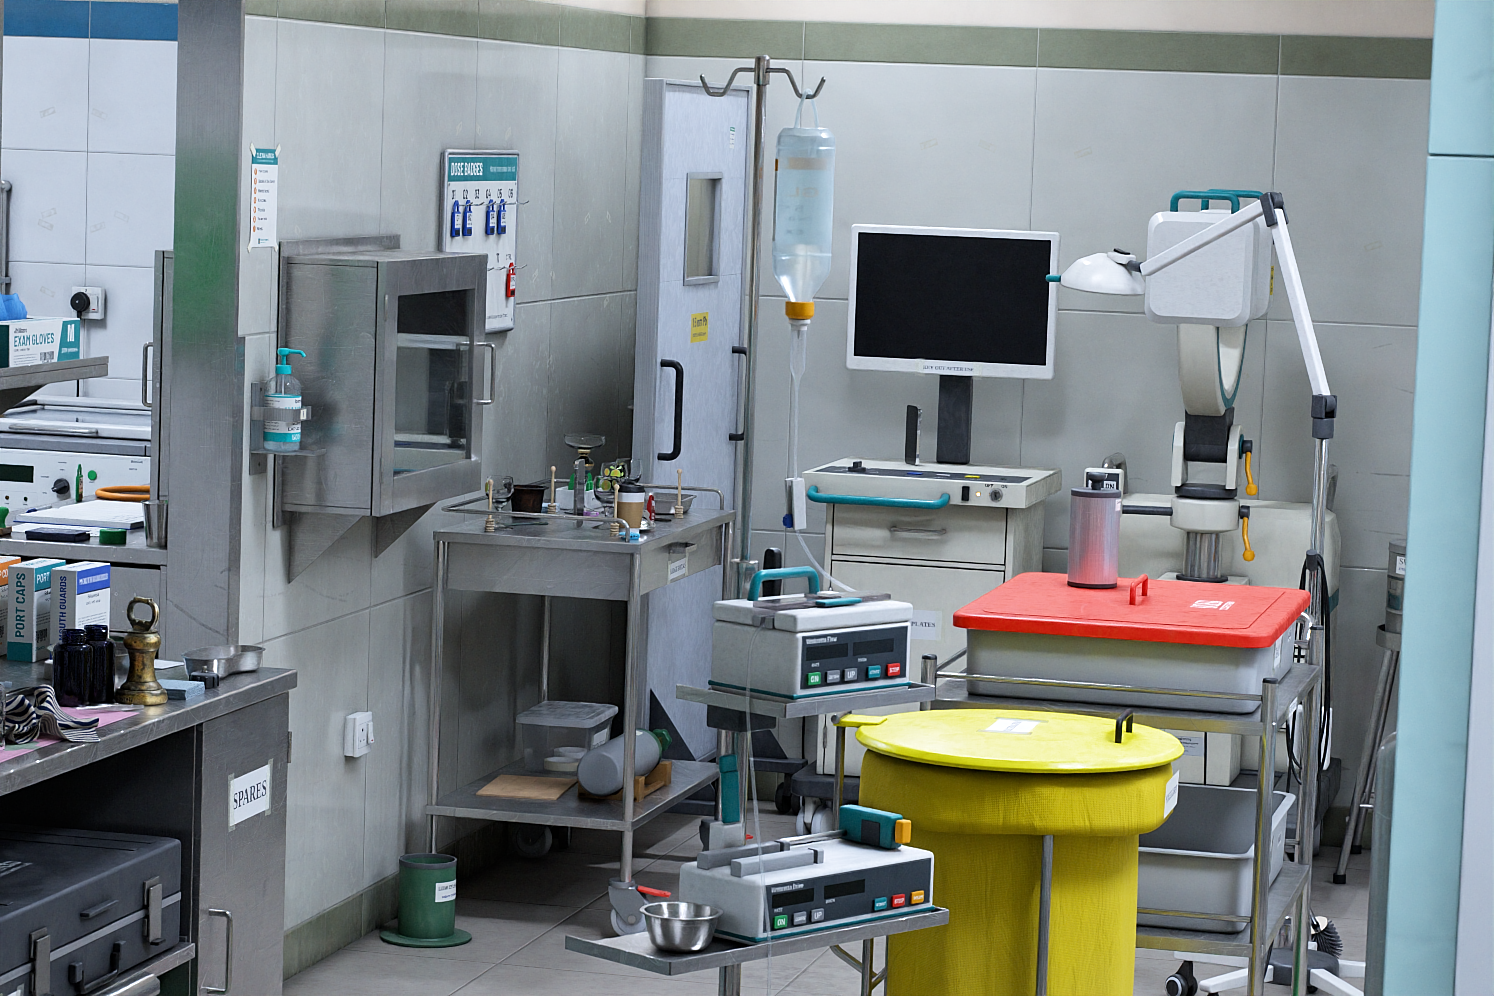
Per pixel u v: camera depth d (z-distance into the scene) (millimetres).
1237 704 5746
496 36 8455
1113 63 9337
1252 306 8588
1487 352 2169
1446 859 2199
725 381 9426
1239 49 9257
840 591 9070
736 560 4229
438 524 8264
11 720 5256
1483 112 2157
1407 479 9244
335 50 7483
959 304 9228
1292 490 9317
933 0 9442
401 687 8089
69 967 5214
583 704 8691
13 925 5034
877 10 9480
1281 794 6326
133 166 10011
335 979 7548
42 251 10098
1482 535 2043
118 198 10030
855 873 4163
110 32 9995
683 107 8897
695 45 9599
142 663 5539
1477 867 2059
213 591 7103
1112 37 9332
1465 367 2172
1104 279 7738
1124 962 5361
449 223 8173
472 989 7504
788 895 4088
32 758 5047
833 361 9580
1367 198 9210
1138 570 9087
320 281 7265
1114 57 9335
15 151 10092
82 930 5253
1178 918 5796
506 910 8266
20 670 5828
